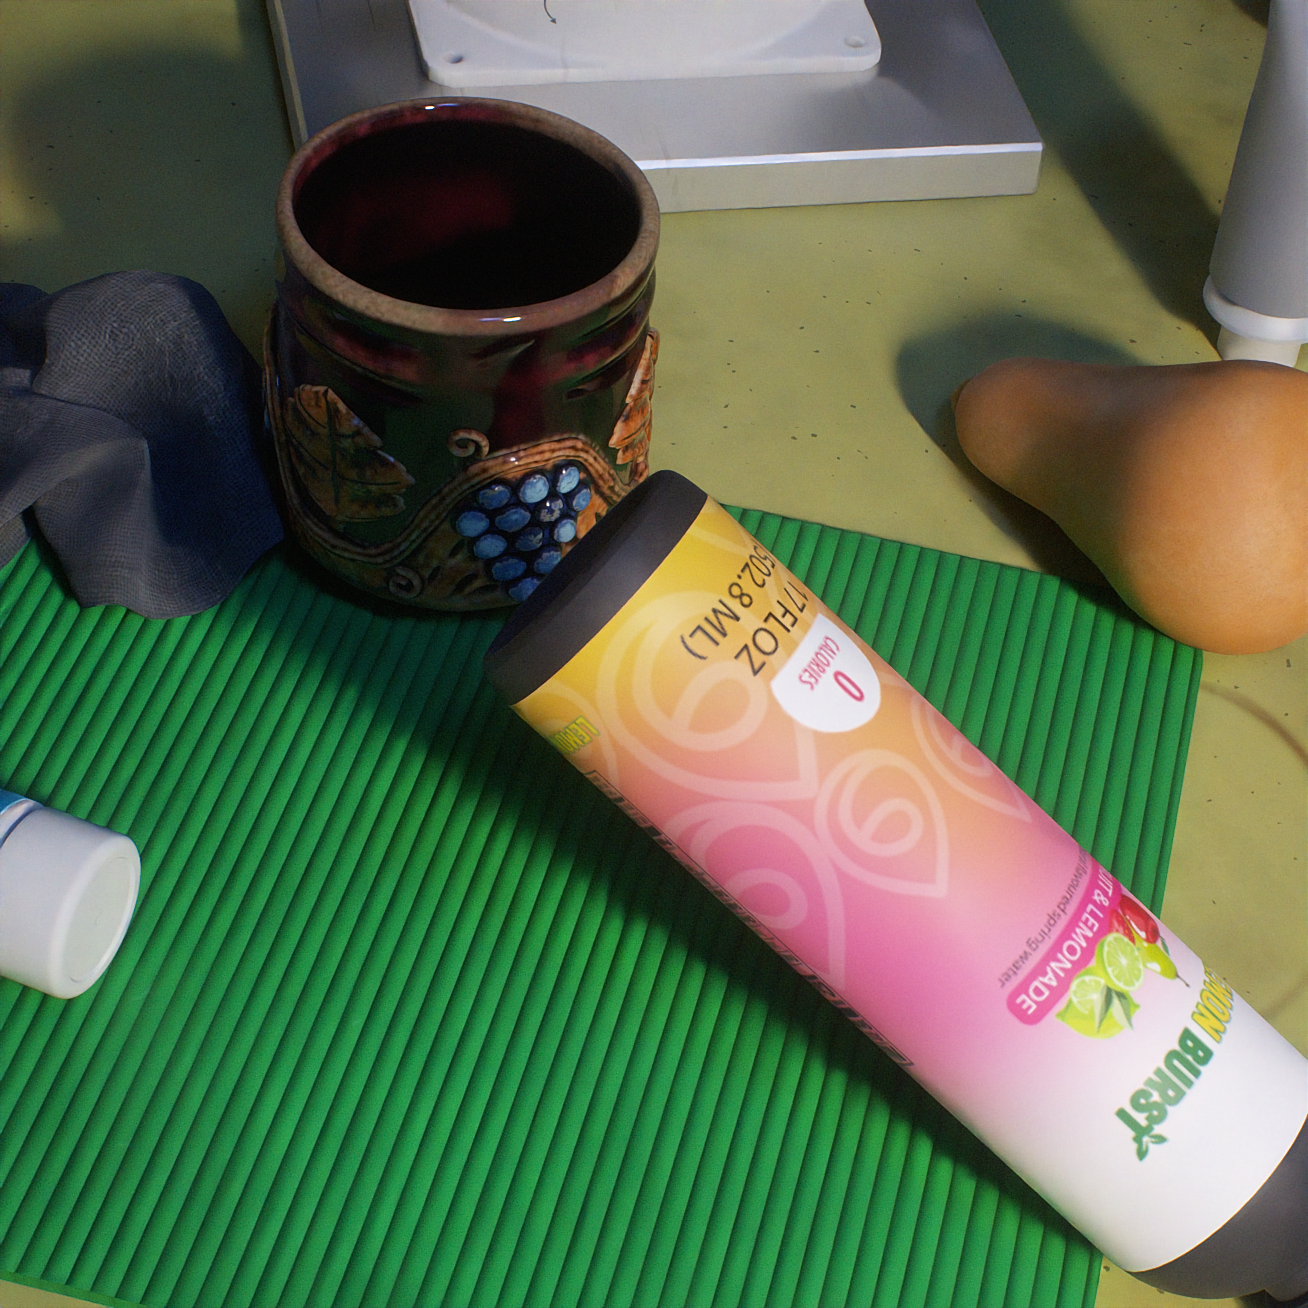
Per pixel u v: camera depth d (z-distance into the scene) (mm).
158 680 724
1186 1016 587
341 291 681
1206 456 718
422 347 682
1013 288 867
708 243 870
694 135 876
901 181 885
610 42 884
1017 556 787
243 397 752
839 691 575
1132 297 869
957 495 802
